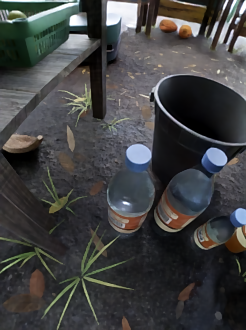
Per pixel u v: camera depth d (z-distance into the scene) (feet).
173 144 1.345
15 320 1.063
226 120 1.700
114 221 1.171
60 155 2.015
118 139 2.227
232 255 1.462
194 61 4.040
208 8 5.113
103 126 2.348
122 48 4.153
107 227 1.581
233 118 1.615
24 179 1.797
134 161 0.733
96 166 1.967
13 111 0.832
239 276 1.335
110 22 2.866
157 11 5.524
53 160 1.973
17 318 1.071
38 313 1.106
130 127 2.370
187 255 1.463
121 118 2.467
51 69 1.116
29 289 1.197
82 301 1.193
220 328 1.102
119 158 2.053
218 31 4.408
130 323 1.123
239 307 1.054
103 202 1.724
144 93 2.893
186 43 4.955
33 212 1.174
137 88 2.974
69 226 1.555
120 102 2.692
